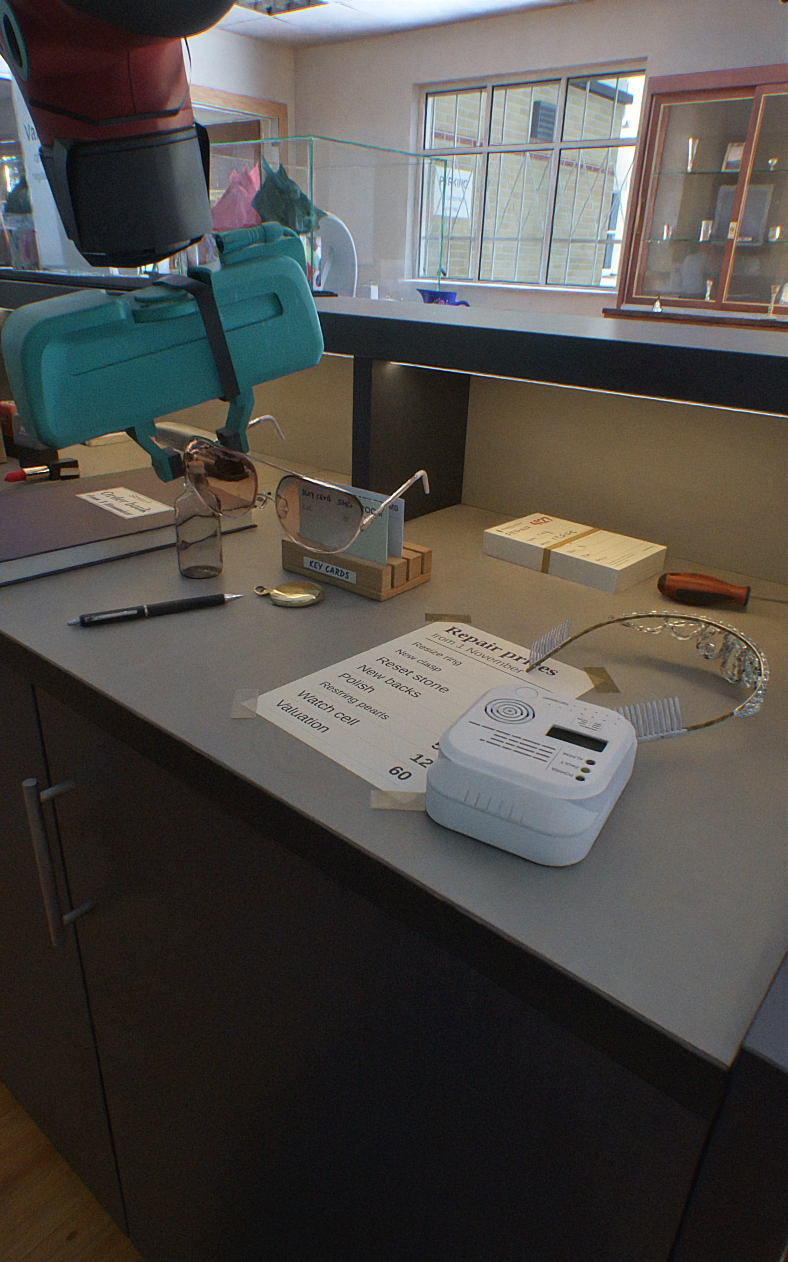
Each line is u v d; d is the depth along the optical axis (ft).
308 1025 1.654
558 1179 1.284
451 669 1.914
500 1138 1.350
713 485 2.561
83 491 2.902
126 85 1.294
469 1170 1.438
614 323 2.496
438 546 2.731
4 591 2.248
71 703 1.868
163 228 1.436
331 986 1.549
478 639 2.070
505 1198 1.394
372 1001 1.473
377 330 2.399
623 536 2.642
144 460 3.681
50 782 2.167
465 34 16.939
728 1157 1.037
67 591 2.264
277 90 19.764
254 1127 1.985
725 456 2.510
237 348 1.691
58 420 1.535
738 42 13.924
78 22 1.099
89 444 3.876
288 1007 1.685
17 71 1.276
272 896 1.588
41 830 2.004
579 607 2.291
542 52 16.055
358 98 19.044
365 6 16.107
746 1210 1.045
